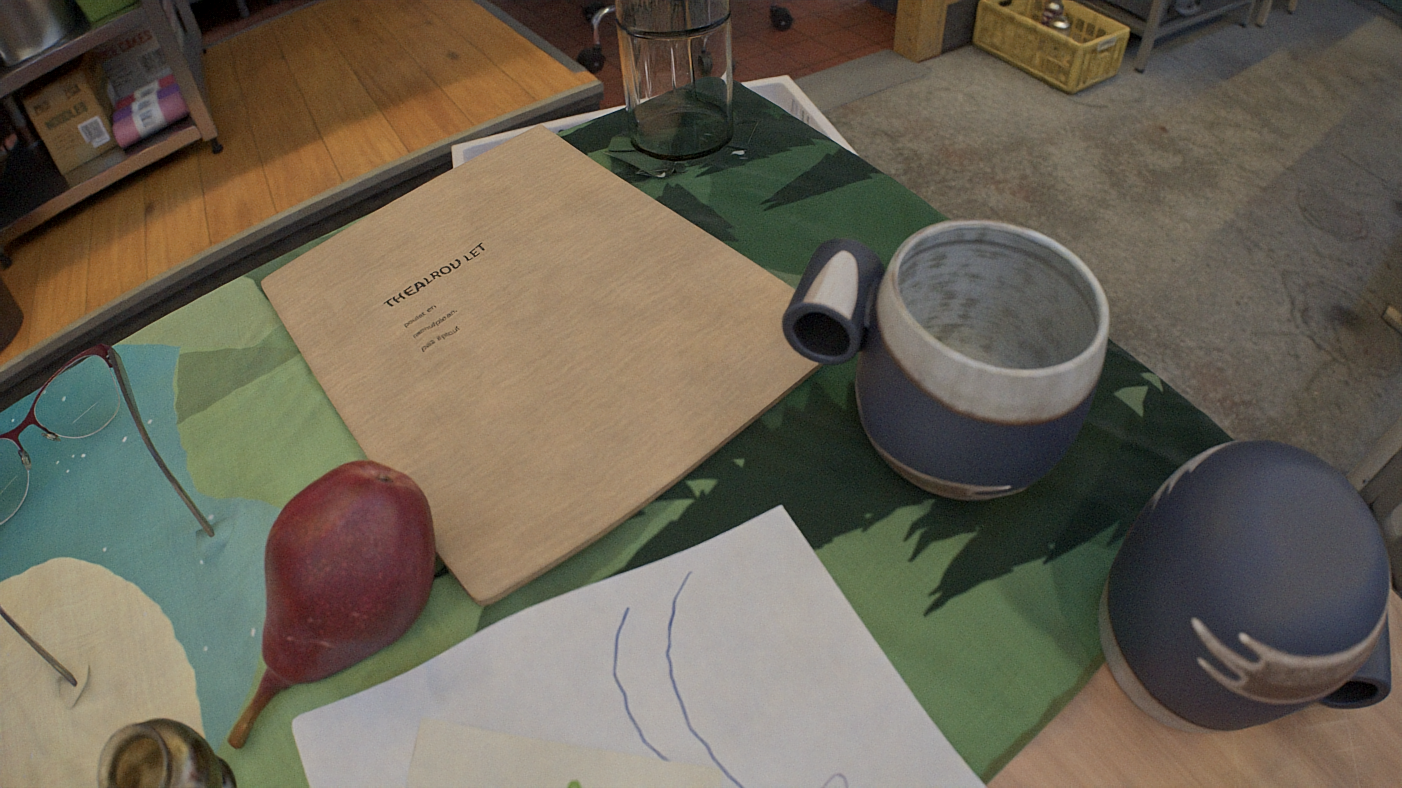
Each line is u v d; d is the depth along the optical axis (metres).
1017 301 0.307
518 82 1.619
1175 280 1.467
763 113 0.504
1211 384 1.273
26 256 1.364
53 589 0.277
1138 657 0.219
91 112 1.379
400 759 0.237
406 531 0.245
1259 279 1.461
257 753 0.238
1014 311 0.312
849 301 0.275
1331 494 0.190
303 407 0.353
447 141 1.464
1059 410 0.240
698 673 0.252
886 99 1.988
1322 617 0.168
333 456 0.331
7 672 0.252
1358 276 1.459
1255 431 1.193
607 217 0.431
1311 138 1.883
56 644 0.258
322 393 0.358
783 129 0.488
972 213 1.635
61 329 1.173
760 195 0.444
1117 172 1.739
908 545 0.283
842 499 0.303
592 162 0.470
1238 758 0.216
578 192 0.449
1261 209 1.635
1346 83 2.172
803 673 0.255
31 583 0.284
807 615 0.272
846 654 0.261
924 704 0.246
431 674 0.255
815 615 0.272
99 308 1.203
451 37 1.838
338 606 0.226
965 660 0.254
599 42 2.125
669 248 0.409
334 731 0.241
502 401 0.343
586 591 0.272
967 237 0.289
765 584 0.281
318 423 0.345
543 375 0.353
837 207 0.433
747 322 0.369
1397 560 0.813
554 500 0.304
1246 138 1.866
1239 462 0.205
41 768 0.219
